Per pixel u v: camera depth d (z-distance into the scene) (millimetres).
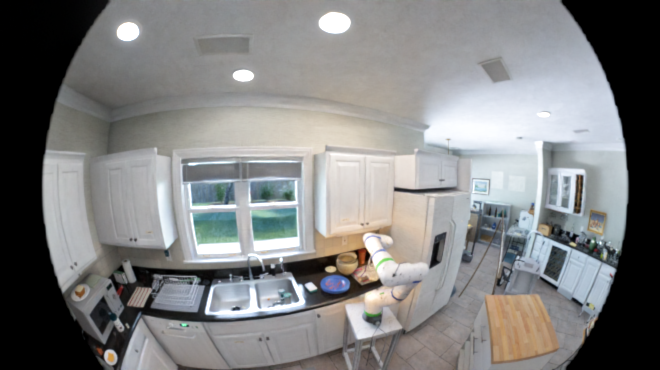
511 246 2990
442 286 1637
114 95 508
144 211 855
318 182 1695
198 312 883
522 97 845
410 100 1585
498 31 370
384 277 846
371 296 1091
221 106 1340
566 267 906
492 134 2264
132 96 701
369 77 1206
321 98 1663
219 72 934
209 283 1291
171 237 1100
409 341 1488
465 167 1871
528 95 765
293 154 1684
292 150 1668
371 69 1082
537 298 621
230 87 1203
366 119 2016
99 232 554
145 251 1042
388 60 943
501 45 453
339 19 590
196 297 1037
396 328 983
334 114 1838
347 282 1497
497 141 2665
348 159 1588
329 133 1834
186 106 1170
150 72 580
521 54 416
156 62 527
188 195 1353
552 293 1004
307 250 1829
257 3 429
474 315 1585
